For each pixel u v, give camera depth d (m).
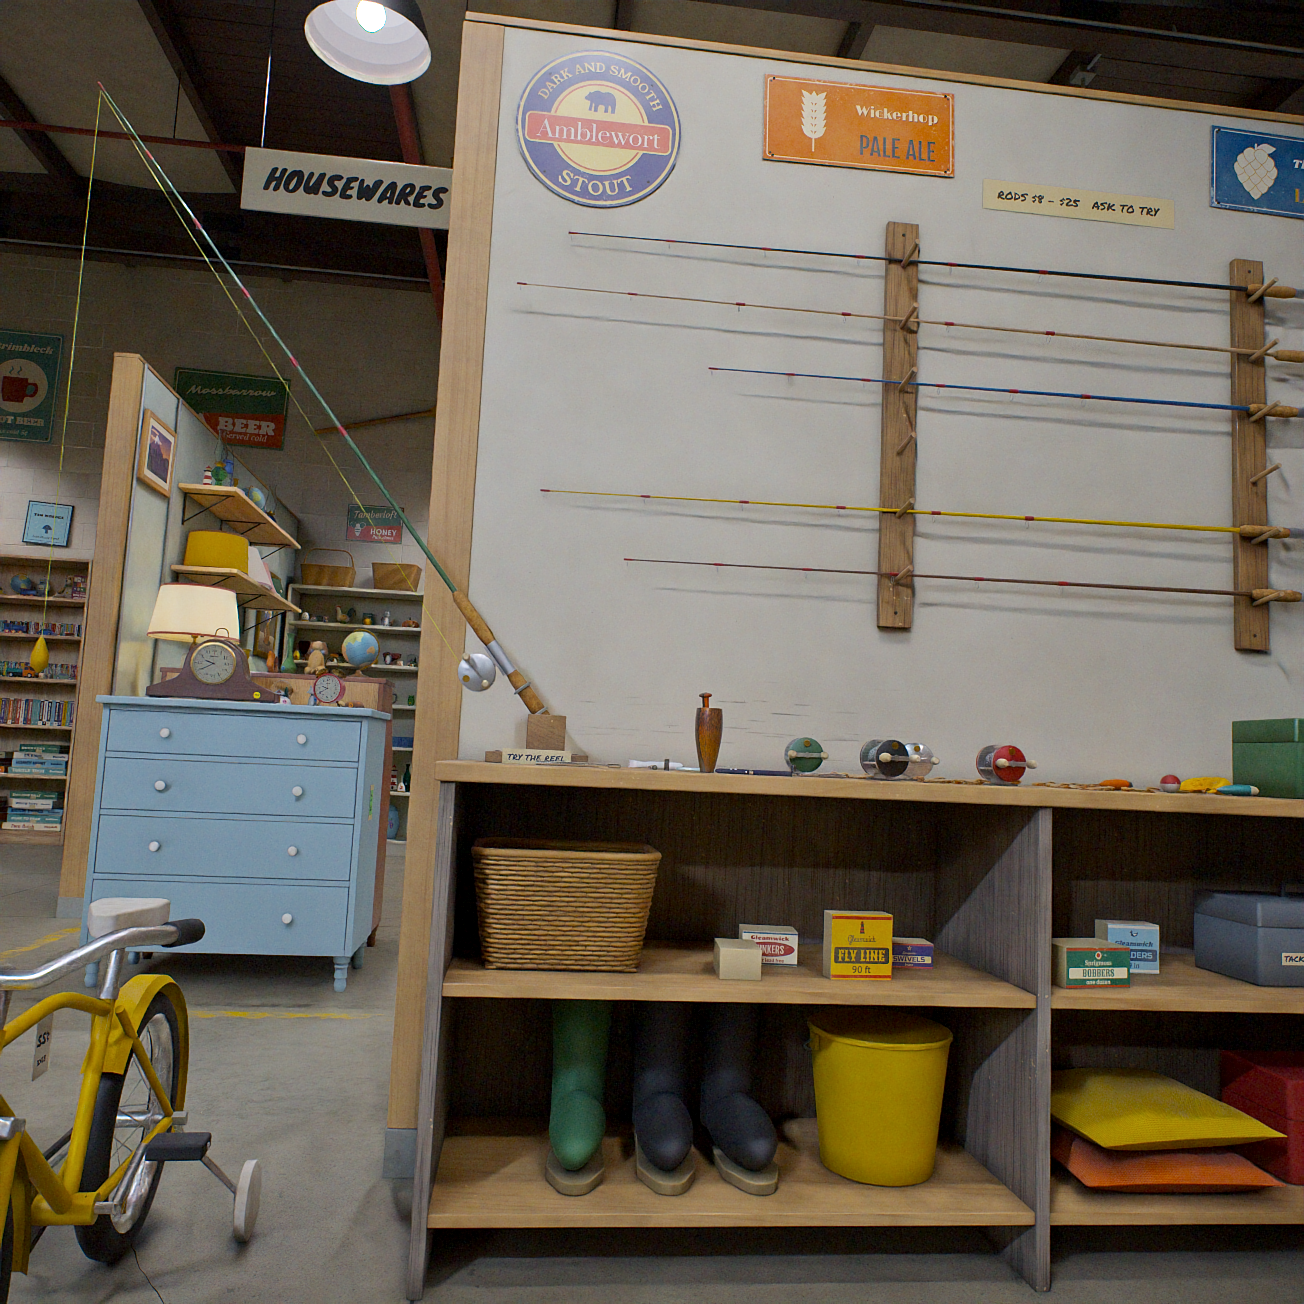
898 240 2.246
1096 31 4.579
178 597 4.875
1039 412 2.268
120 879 3.338
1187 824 2.196
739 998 1.627
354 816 3.451
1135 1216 1.667
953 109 2.311
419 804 2.028
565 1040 1.818
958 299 2.272
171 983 1.799
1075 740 2.203
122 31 5.621
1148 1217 1.669
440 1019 1.573
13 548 7.894
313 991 3.393
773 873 2.083
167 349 8.176
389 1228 1.747
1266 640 2.255
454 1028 1.973
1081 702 2.213
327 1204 1.827
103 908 1.507
